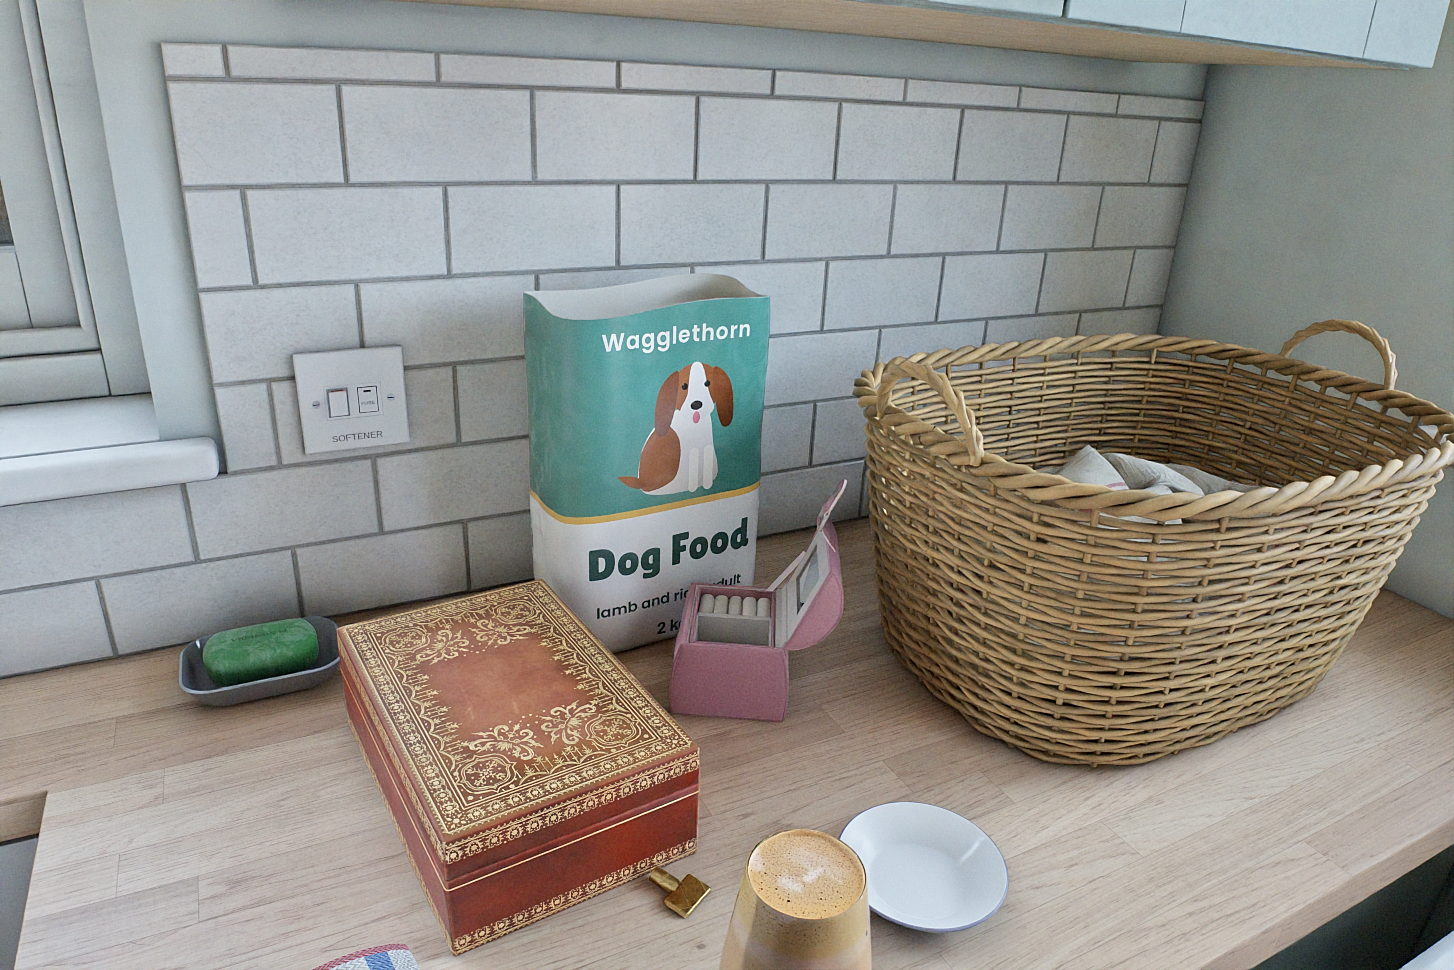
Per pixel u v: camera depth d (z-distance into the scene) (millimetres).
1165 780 710
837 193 941
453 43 741
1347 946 800
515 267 822
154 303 712
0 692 737
